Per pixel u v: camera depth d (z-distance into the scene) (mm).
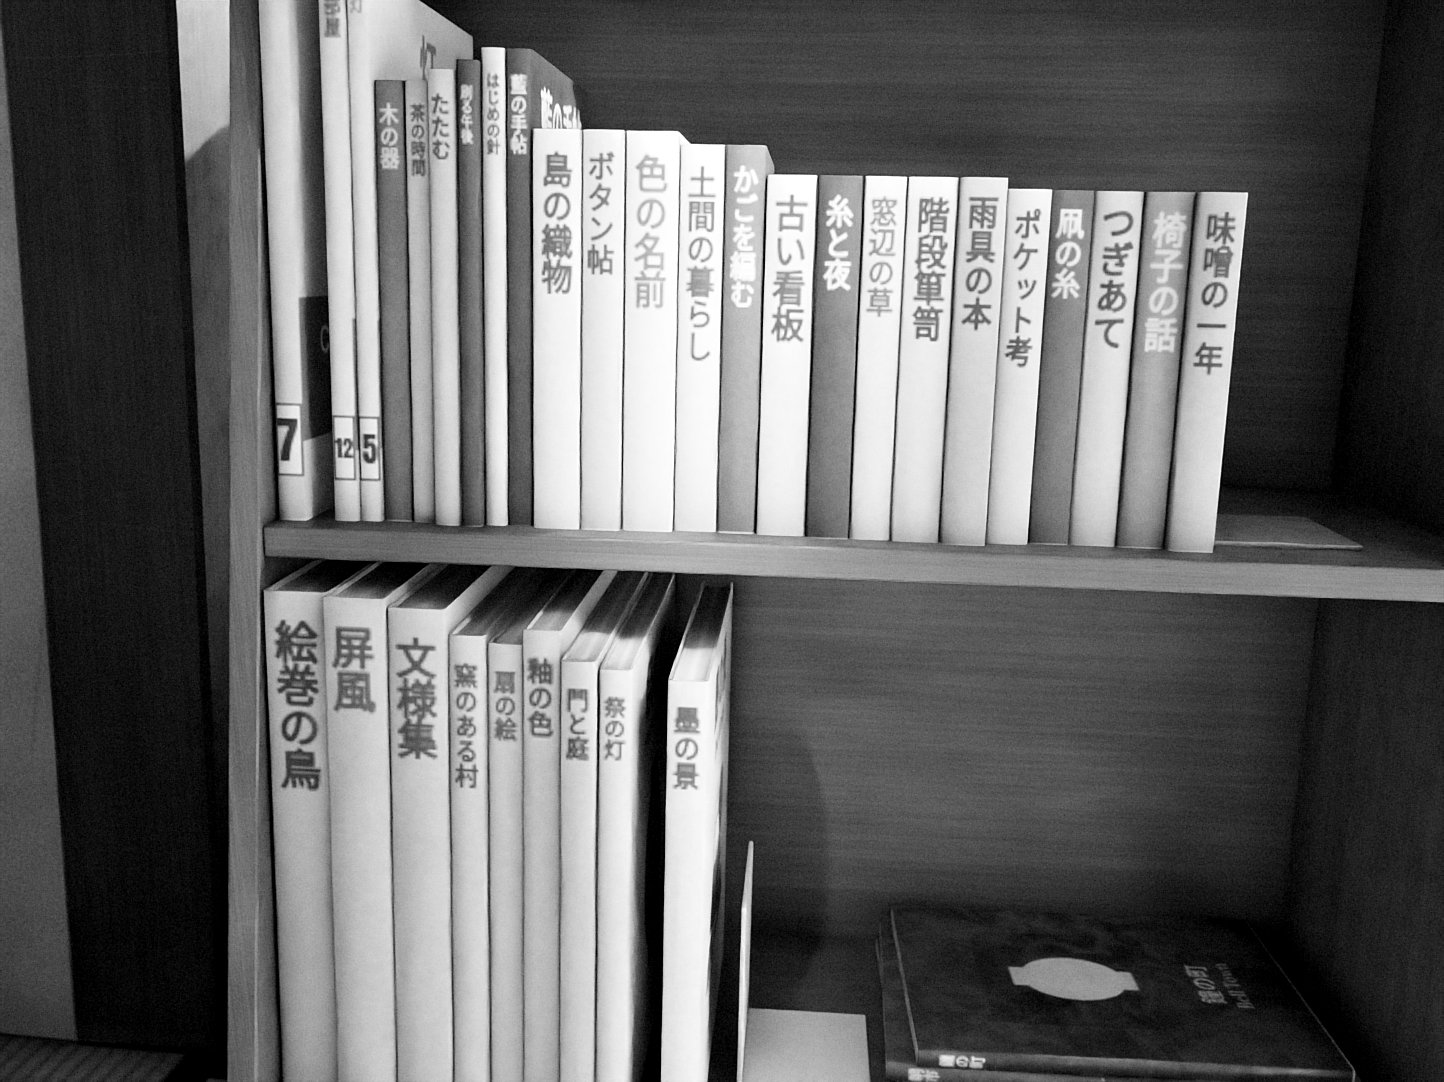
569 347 743
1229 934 999
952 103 941
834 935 1065
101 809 1028
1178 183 941
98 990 1058
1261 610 993
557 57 954
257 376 742
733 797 1049
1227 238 708
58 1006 1072
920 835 1044
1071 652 1009
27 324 963
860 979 998
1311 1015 892
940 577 729
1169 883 1037
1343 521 845
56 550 993
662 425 750
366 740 753
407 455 765
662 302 737
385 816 761
